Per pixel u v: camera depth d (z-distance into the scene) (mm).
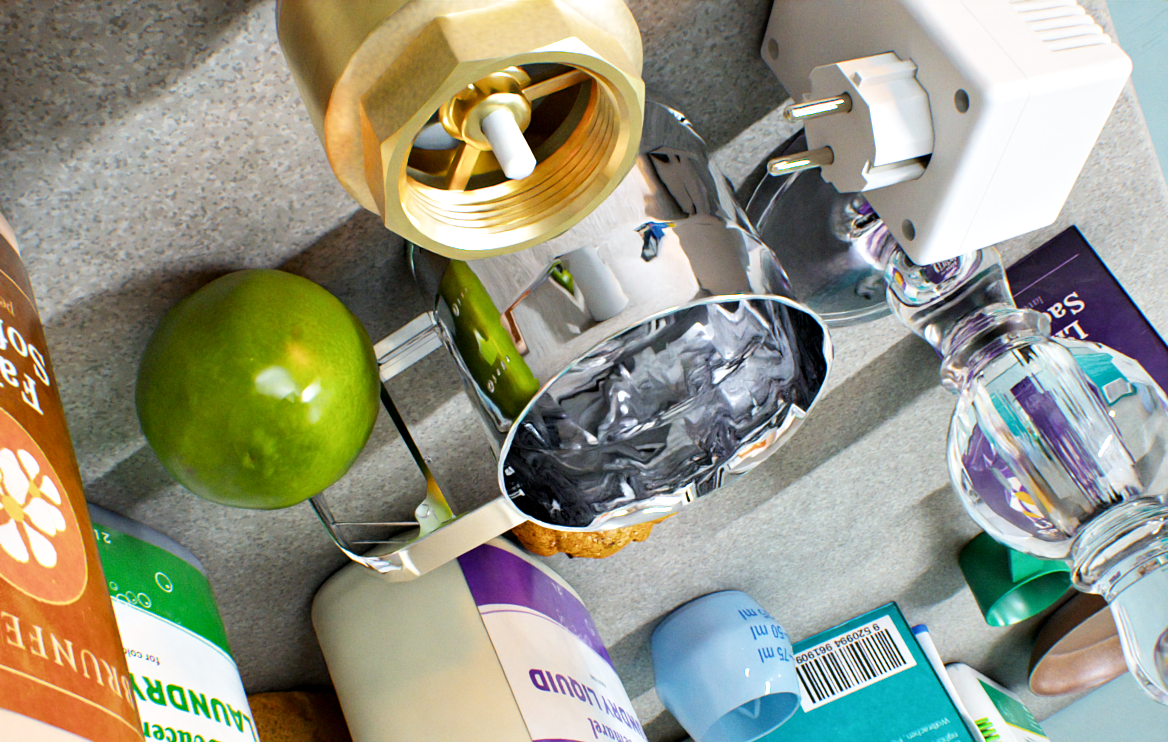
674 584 769
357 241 496
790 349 499
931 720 851
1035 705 1148
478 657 599
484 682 593
